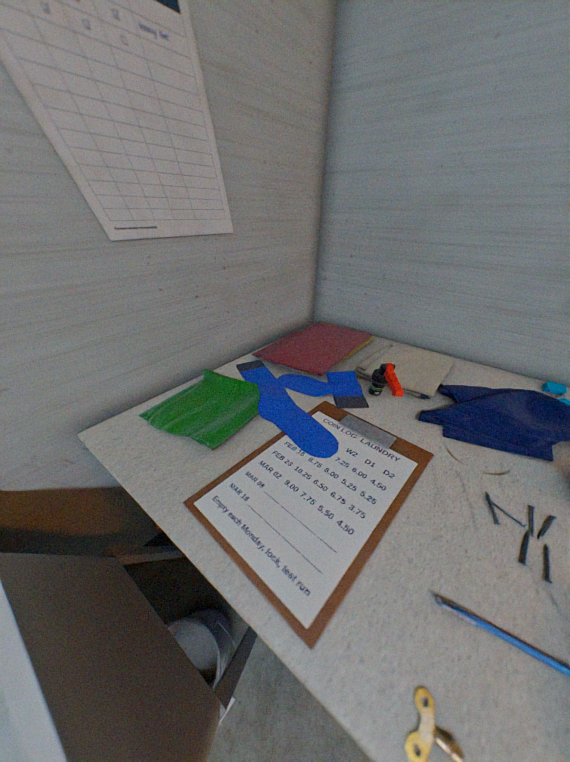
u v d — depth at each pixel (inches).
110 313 13.74
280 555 10.04
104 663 11.09
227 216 15.52
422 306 22.70
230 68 11.56
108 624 13.24
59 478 17.37
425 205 17.36
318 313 30.87
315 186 19.59
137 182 11.37
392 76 14.06
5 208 9.07
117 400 17.27
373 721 6.91
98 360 14.72
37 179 9.24
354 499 12.04
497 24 11.26
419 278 21.09
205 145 12.51
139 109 10.11
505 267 17.32
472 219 16.49
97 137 9.70
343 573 9.58
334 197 20.30
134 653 12.81
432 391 18.14
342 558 10.00
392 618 8.66
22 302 10.84
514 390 18.21
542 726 6.89
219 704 14.30
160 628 16.14
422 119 14.58
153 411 16.72
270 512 11.45
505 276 17.68
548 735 6.77
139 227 12.41
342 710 7.05
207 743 11.64
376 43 13.55
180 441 15.00
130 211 11.78
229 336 22.12
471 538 10.83
